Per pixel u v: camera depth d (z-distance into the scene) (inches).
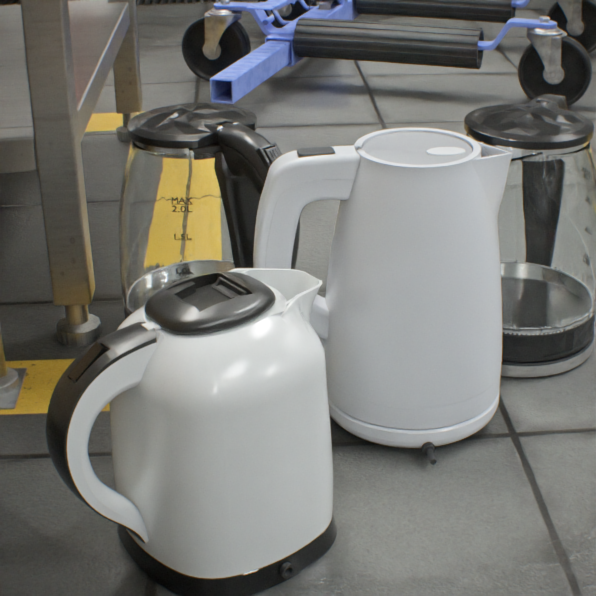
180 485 28.42
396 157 33.72
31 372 41.46
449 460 35.82
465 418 35.83
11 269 50.03
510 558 31.24
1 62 50.32
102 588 30.36
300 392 28.79
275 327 28.79
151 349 28.01
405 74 79.72
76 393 27.13
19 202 57.77
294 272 31.63
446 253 33.41
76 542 32.23
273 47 73.44
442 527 32.66
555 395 39.30
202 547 29.08
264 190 34.69
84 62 49.61
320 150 34.16
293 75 79.87
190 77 80.02
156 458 28.58
